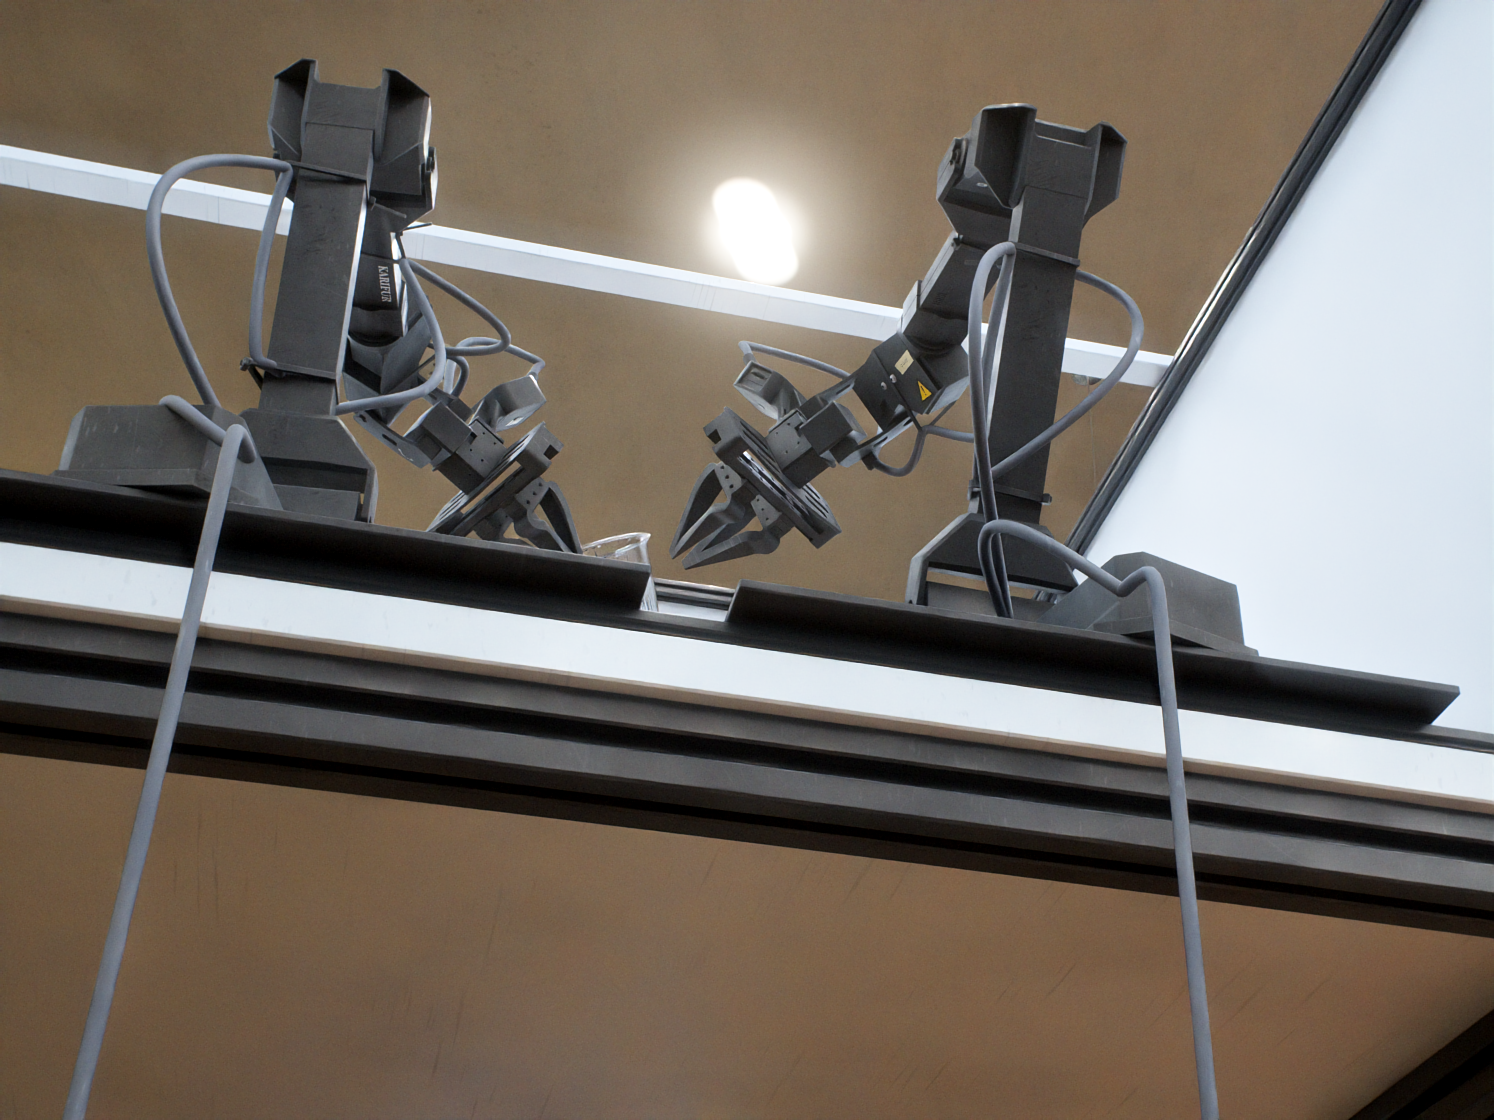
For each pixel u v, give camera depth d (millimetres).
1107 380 1256
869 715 990
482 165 3282
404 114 1317
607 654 973
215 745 928
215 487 879
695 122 3198
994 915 1170
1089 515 2290
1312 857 1016
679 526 1630
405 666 955
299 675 940
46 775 1050
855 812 971
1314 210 1849
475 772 945
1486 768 1060
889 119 3186
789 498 1644
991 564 1127
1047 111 3168
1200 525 2007
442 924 1191
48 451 3917
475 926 1192
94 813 1083
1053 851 1001
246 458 935
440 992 1271
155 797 796
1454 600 1494
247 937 1208
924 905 1161
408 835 1100
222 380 3734
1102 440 3832
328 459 1178
